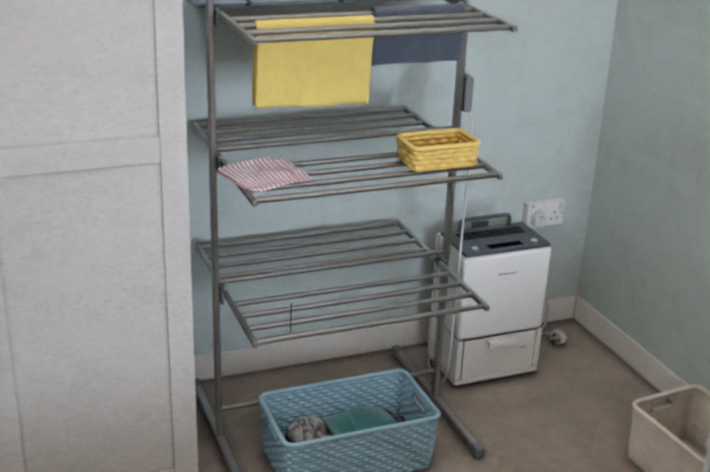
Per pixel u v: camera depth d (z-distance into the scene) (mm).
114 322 2440
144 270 2415
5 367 2376
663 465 2841
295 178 2522
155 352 2514
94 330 2429
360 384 3009
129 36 2182
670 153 3153
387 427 2772
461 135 2692
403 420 3005
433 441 2871
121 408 2542
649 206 3284
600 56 3370
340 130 2893
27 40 2108
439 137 2683
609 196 3487
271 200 2397
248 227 3149
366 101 2529
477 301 2791
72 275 2353
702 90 2979
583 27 3301
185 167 2341
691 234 3105
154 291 2446
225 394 3229
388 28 2408
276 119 2961
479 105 3276
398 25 2413
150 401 2564
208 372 3295
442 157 2581
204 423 3080
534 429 3113
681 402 3021
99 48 2169
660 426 2816
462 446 3020
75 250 2331
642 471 2936
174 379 2556
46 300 2354
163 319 2485
